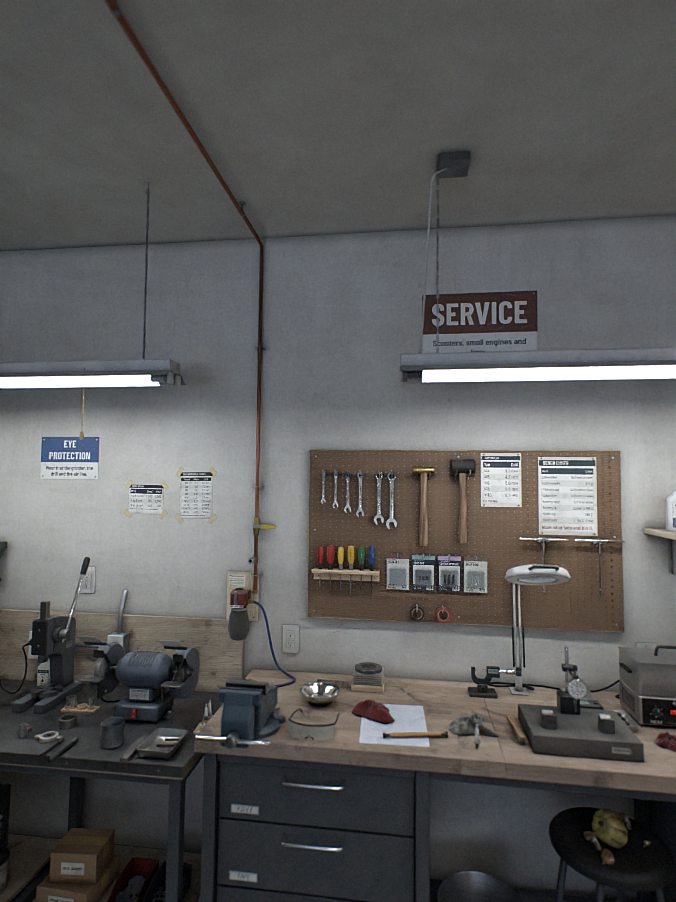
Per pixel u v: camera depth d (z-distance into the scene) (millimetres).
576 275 2191
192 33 1306
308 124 1628
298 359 2332
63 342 2491
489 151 1751
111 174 1907
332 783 1652
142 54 1312
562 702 1743
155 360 1860
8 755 1767
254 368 2357
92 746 1809
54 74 1445
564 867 1755
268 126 1639
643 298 2150
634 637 2082
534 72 1417
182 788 1727
